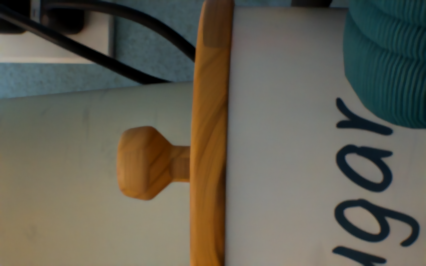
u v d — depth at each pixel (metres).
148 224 0.350
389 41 0.072
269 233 0.198
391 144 0.195
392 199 0.195
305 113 0.198
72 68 0.625
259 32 0.212
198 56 0.204
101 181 0.358
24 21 0.530
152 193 0.236
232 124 0.198
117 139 0.368
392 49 0.072
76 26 0.602
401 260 0.199
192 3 0.620
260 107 0.199
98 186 0.358
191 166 0.196
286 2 0.617
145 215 0.351
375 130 0.196
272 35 0.211
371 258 0.199
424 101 0.074
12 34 0.619
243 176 0.196
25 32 0.621
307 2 0.328
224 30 0.209
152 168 0.231
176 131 0.367
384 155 0.195
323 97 0.199
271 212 0.197
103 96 0.397
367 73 0.075
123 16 0.535
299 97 0.199
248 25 0.214
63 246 0.355
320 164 0.196
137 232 0.351
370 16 0.072
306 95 0.199
